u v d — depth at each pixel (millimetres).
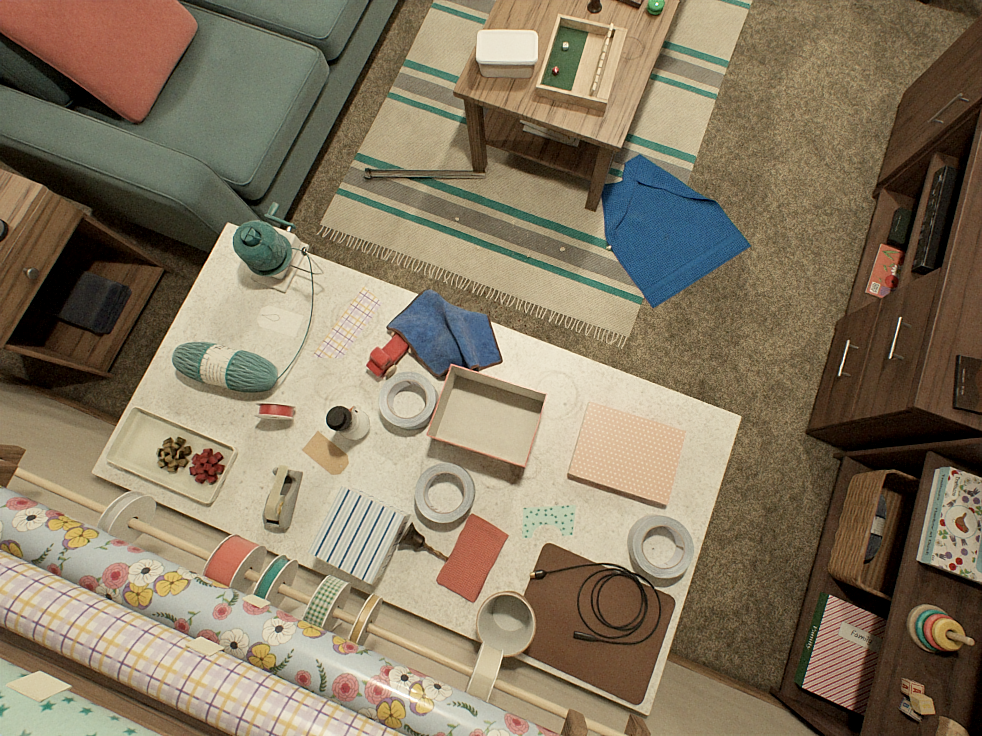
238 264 1167
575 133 1595
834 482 1794
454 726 521
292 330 1134
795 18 2178
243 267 1166
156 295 1965
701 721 1125
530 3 1689
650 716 1024
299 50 1681
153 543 880
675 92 2108
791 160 2045
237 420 1096
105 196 1605
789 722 1440
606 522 1044
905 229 1879
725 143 2064
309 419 1094
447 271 1967
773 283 1943
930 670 1290
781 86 2113
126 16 1507
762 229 1987
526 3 1689
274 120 1635
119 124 1627
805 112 2087
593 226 1993
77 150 1414
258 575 691
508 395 1097
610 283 1946
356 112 2113
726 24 2170
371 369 1079
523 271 1960
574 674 986
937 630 1246
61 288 1844
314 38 1698
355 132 2094
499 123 1942
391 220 2009
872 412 1465
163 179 1392
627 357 1893
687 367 1883
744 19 2177
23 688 315
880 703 1277
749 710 1393
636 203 2008
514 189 2029
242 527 1052
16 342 1646
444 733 519
